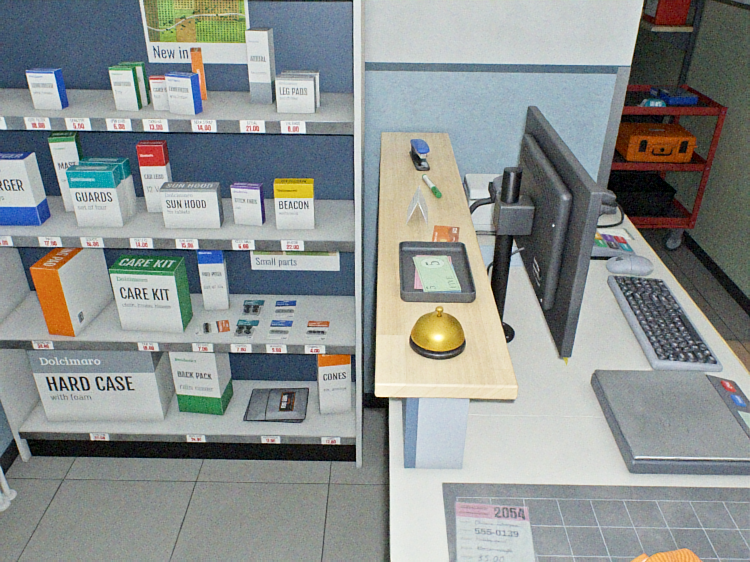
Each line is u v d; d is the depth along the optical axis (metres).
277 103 1.715
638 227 3.649
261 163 2.033
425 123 1.984
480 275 1.201
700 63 3.685
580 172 1.019
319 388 2.241
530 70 1.901
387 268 1.221
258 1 1.798
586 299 1.490
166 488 2.181
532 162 1.229
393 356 0.980
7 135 1.999
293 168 2.040
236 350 2.026
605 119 1.970
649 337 1.314
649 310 1.415
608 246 1.672
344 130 1.672
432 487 0.999
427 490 0.993
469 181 1.786
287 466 2.272
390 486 1.000
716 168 3.490
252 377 2.457
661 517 0.948
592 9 1.816
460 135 2.001
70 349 2.033
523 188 1.304
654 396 1.130
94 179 1.824
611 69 1.897
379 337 1.023
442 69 1.903
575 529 0.928
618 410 1.097
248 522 2.063
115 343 2.019
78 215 1.878
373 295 2.293
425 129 1.993
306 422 2.263
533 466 1.039
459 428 0.988
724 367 1.271
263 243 1.838
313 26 1.829
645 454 1.009
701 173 3.653
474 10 1.822
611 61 1.886
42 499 2.134
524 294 1.506
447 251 1.275
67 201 1.972
